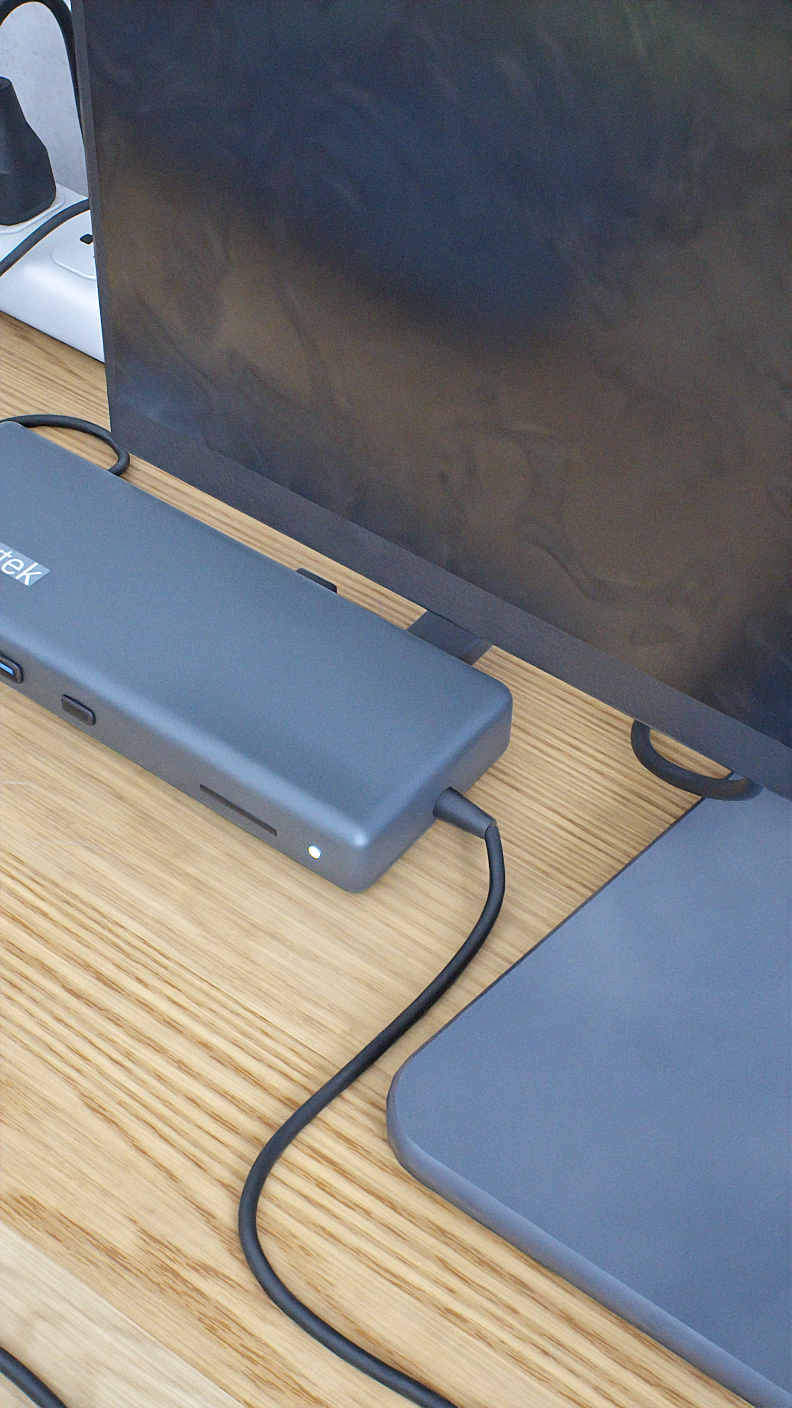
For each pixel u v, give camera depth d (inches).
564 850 22.06
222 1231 18.72
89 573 23.29
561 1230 18.21
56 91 30.74
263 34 16.59
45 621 22.71
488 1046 19.58
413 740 21.58
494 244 16.35
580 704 23.63
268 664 22.33
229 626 22.74
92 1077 19.86
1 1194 18.93
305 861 21.41
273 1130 19.49
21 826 22.09
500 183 15.94
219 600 23.03
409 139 16.26
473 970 20.89
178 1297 18.25
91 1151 19.28
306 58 16.45
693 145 14.62
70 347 28.25
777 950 20.49
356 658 22.43
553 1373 17.84
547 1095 19.20
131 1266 18.45
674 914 20.77
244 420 19.68
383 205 16.86
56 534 23.75
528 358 16.85
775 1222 18.32
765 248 14.75
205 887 21.57
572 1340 18.06
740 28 13.83
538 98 15.23
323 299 17.98
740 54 13.94
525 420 17.30
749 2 13.67
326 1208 18.92
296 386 18.90
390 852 21.31
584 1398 17.68
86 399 27.43
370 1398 17.63
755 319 15.17
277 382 19.04
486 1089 19.23
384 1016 20.46
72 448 26.69
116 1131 19.44
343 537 19.81
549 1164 18.68
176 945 21.02
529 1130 18.93
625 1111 19.10
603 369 16.41
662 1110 19.12
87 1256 18.51
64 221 27.48
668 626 17.68
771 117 14.08
